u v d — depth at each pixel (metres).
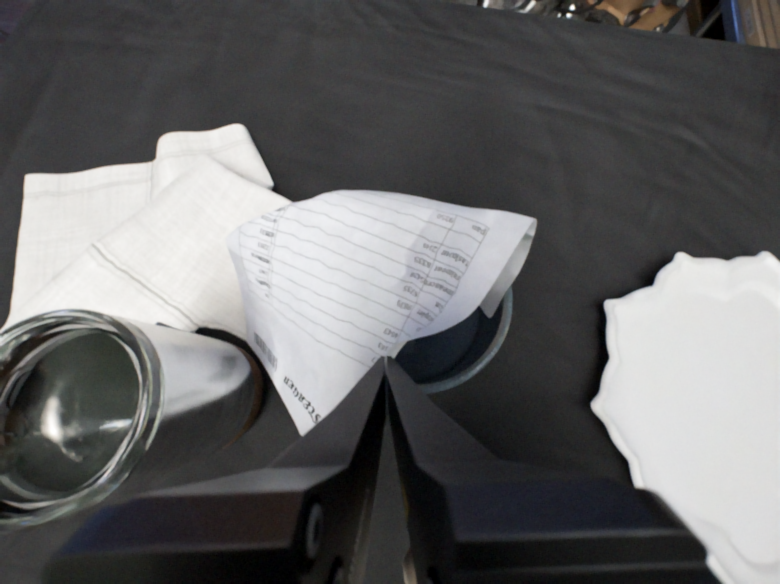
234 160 0.239
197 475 0.185
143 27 0.292
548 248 0.230
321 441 0.062
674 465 0.182
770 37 0.942
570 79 0.278
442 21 0.298
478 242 0.118
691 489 0.179
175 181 0.213
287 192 0.242
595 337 0.211
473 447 0.059
